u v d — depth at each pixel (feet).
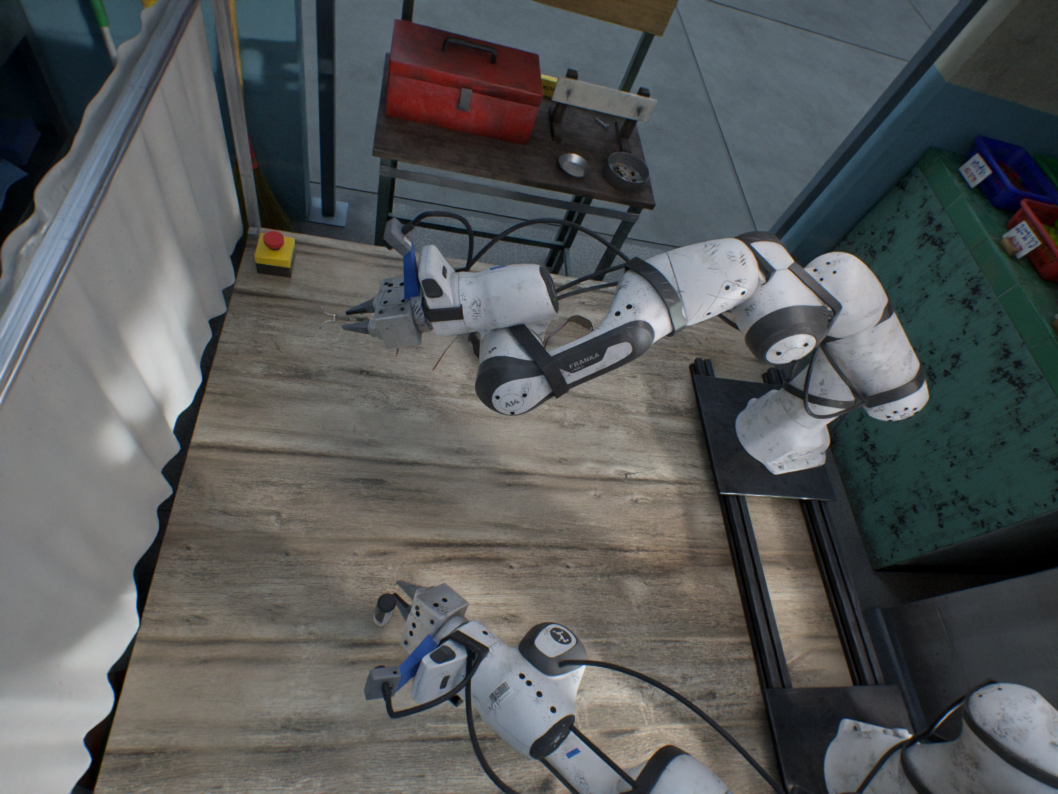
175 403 3.297
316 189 7.921
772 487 4.100
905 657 6.277
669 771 2.185
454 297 2.626
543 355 2.606
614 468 4.011
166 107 2.579
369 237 7.737
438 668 2.365
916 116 6.654
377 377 3.878
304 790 2.673
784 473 4.194
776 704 3.314
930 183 6.900
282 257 3.951
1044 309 5.694
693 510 4.008
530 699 2.325
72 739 2.450
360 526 3.351
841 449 7.812
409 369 3.976
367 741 2.834
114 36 5.509
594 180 5.456
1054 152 7.169
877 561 7.098
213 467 3.299
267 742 2.727
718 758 3.227
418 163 5.002
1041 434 5.489
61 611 2.085
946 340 6.509
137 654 2.765
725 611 3.688
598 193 5.374
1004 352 5.889
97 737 3.148
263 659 2.892
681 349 4.766
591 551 3.653
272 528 3.217
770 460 4.133
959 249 6.462
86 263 2.145
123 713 2.639
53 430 1.964
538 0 5.270
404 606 2.813
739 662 3.542
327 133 6.675
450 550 3.420
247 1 5.310
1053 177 6.709
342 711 2.870
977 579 7.538
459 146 5.182
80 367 2.121
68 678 2.270
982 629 5.633
